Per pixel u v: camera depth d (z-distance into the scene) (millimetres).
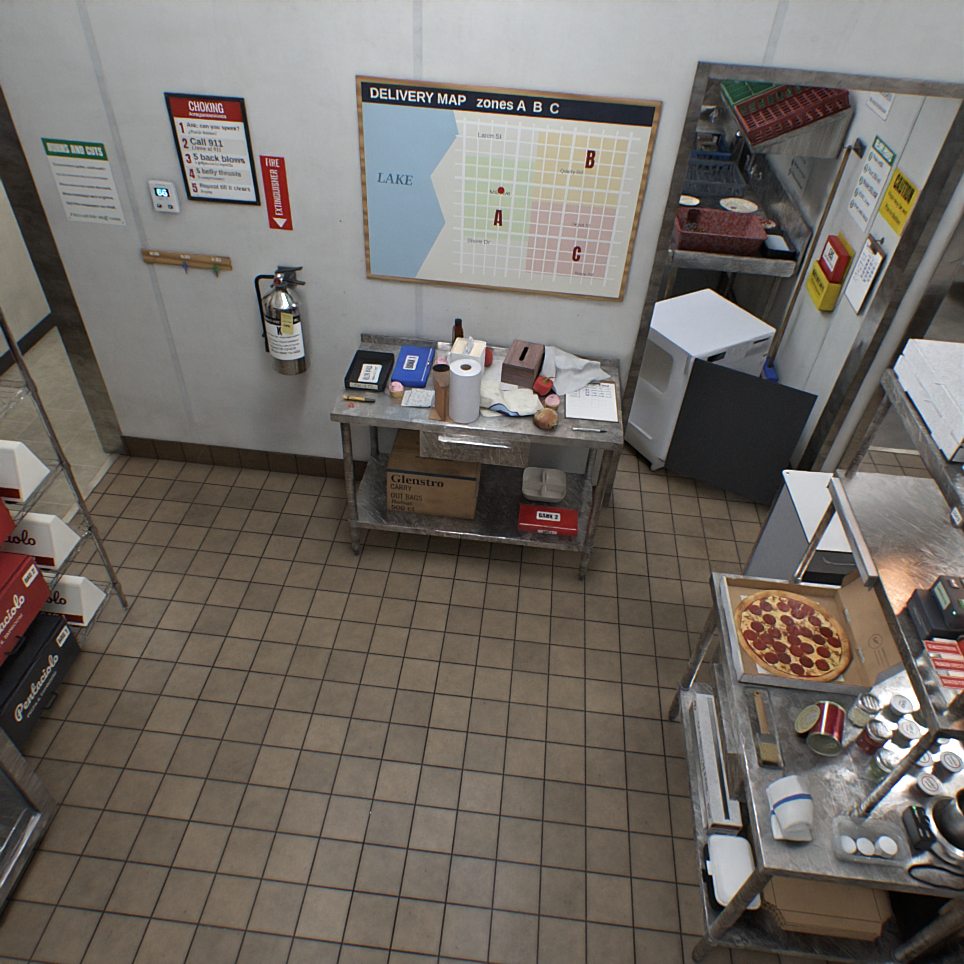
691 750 2666
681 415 3848
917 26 2420
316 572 3518
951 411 1637
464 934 2398
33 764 2742
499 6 2500
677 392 3810
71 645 2835
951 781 1970
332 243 3130
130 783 2709
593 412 3084
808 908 2235
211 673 3074
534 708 3033
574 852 2611
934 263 2931
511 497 3623
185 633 3216
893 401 1861
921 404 1760
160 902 2420
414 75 2665
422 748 2875
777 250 4295
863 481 2115
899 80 2515
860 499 2055
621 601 3486
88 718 2892
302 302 3219
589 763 2866
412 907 2450
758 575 3102
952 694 1549
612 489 4084
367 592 3443
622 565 3660
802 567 2378
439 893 2486
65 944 2316
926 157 3011
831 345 3747
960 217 2805
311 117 2799
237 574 3482
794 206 4428
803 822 1793
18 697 2549
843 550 2590
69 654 2828
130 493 3853
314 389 3653
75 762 2757
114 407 3863
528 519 3462
